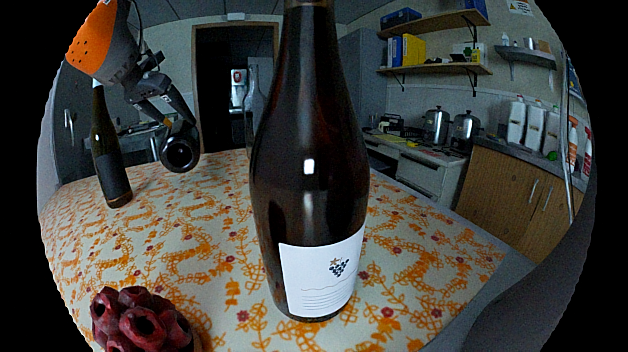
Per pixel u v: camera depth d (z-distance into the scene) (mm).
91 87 789
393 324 138
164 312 98
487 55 893
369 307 158
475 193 896
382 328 136
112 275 146
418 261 208
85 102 748
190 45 1775
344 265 117
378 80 1908
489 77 944
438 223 277
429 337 119
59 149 470
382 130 1743
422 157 1066
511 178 679
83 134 785
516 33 588
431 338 118
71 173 629
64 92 403
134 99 274
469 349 80
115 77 185
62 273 84
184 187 397
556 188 433
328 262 109
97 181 421
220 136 5943
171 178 447
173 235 242
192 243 231
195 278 179
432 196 1047
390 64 1543
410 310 149
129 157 1583
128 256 184
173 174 475
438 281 176
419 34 1391
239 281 184
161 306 102
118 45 153
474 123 971
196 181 430
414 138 1518
